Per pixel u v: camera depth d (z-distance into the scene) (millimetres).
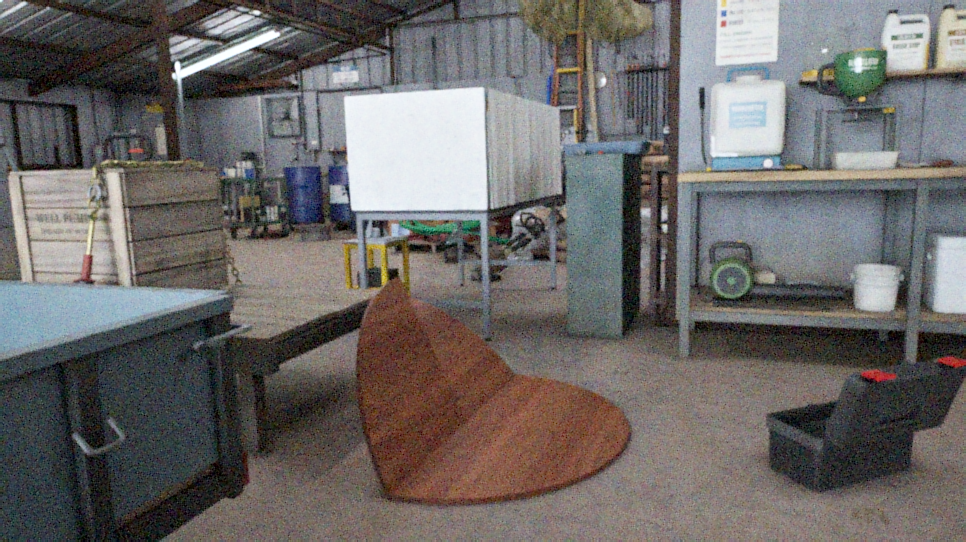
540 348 3606
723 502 1949
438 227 7686
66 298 1477
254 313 2671
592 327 3800
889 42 3260
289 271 6551
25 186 2793
